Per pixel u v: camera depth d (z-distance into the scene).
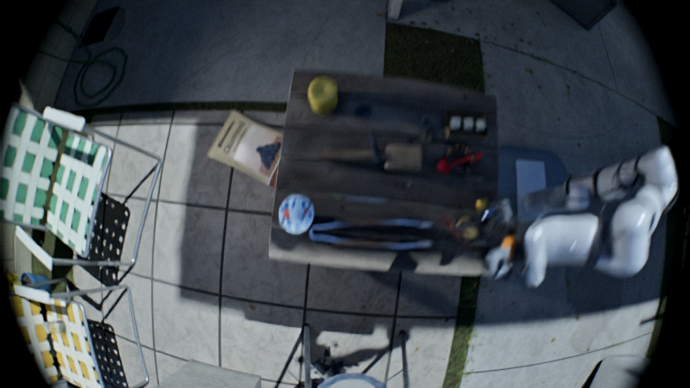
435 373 1.333
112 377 1.300
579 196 0.778
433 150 0.805
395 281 1.379
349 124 0.811
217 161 1.429
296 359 1.340
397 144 0.805
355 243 0.754
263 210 1.408
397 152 0.761
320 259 0.776
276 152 1.357
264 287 1.374
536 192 1.035
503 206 0.467
